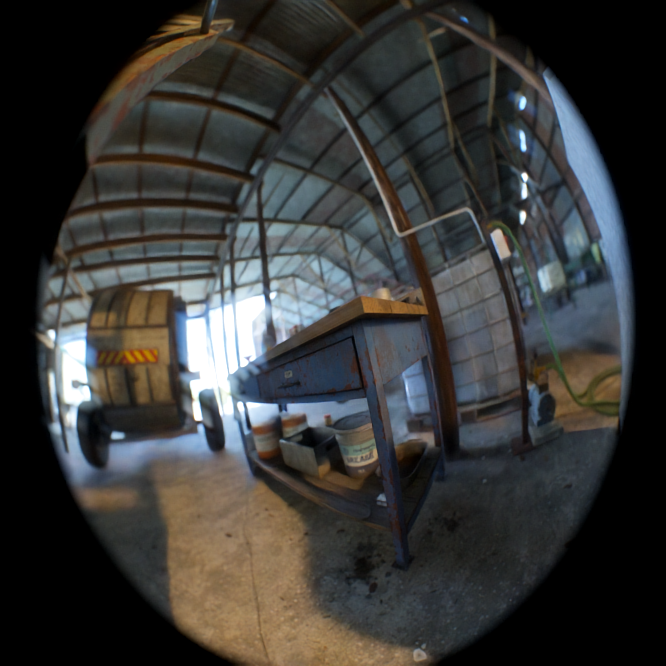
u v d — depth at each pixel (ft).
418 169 17.246
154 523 1.376
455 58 3.871
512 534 0.674
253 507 2.945
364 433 2.661
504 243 2.137
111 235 5.406
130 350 3.567
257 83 4.576
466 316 4.000
